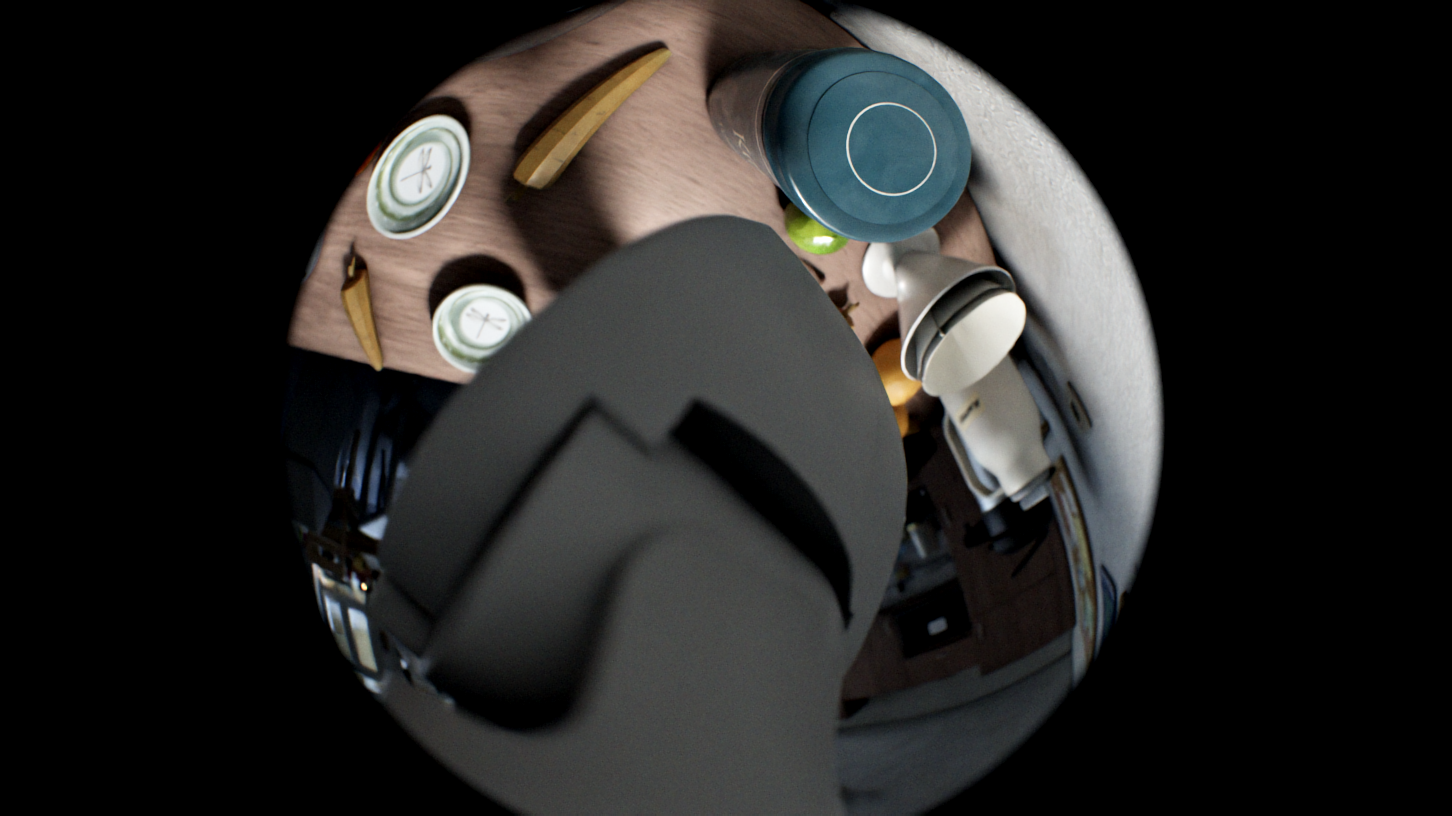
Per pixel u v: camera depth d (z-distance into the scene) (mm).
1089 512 394
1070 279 155
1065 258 141
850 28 84
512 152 135
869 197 116
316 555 565
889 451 75
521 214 179
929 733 1276
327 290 108
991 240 301
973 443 382
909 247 267
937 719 1428
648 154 173
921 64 84
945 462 1714
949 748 906
